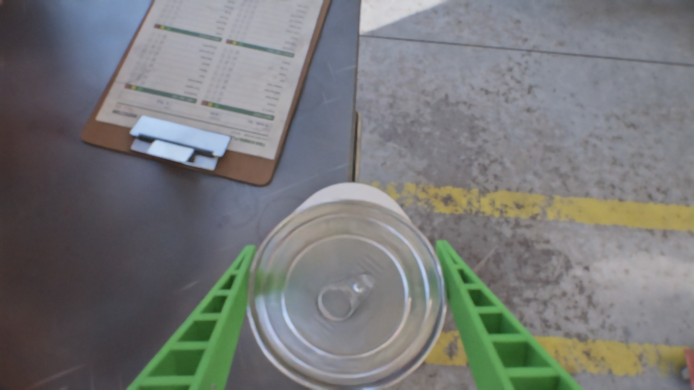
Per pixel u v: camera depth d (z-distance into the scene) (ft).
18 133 1.638
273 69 1.789
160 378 0.393
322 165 1.661
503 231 4.666
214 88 1.740
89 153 1.625
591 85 5.442
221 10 1.886
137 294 1.450
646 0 6.032
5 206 1.533
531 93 5.345
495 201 4.786
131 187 1.585
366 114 5.101
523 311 4.366
